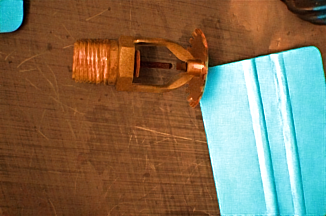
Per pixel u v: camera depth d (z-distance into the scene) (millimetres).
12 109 206
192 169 237
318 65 254
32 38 207
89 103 218
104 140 221
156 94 228
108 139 222
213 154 235
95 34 217
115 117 222
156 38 209
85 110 217
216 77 233
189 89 226
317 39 259
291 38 253
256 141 242
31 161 210
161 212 233
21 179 209
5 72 204
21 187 209
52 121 212
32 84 208
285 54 245
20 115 207
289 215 253
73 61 195
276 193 247
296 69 248
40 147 211
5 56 203
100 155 221
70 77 214
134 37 207
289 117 245
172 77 231
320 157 258
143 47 225
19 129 207
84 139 218
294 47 254
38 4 207
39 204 212
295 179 250
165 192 233
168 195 234
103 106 220
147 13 225
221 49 239
